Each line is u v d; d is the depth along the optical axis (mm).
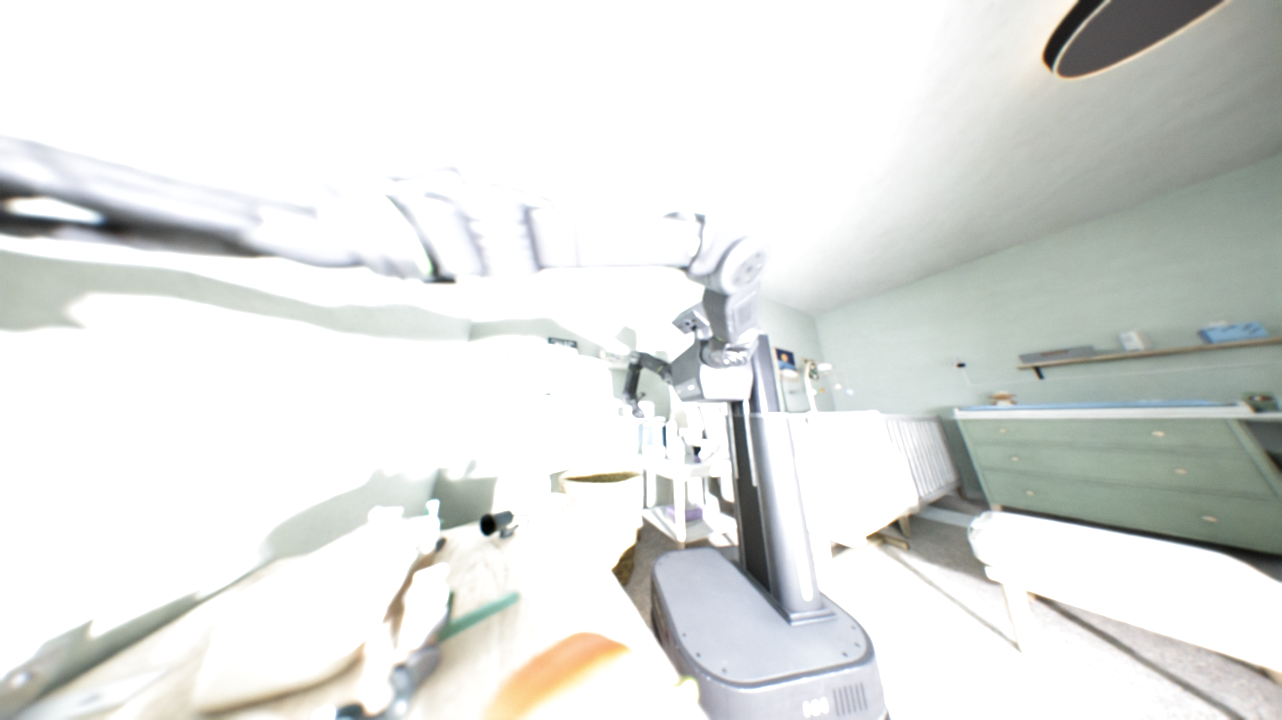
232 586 265
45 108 131
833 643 478
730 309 384
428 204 131
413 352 613
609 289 1667
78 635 168
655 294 1870
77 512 160
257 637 148
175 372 196
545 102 1045
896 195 1475
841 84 987
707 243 254
